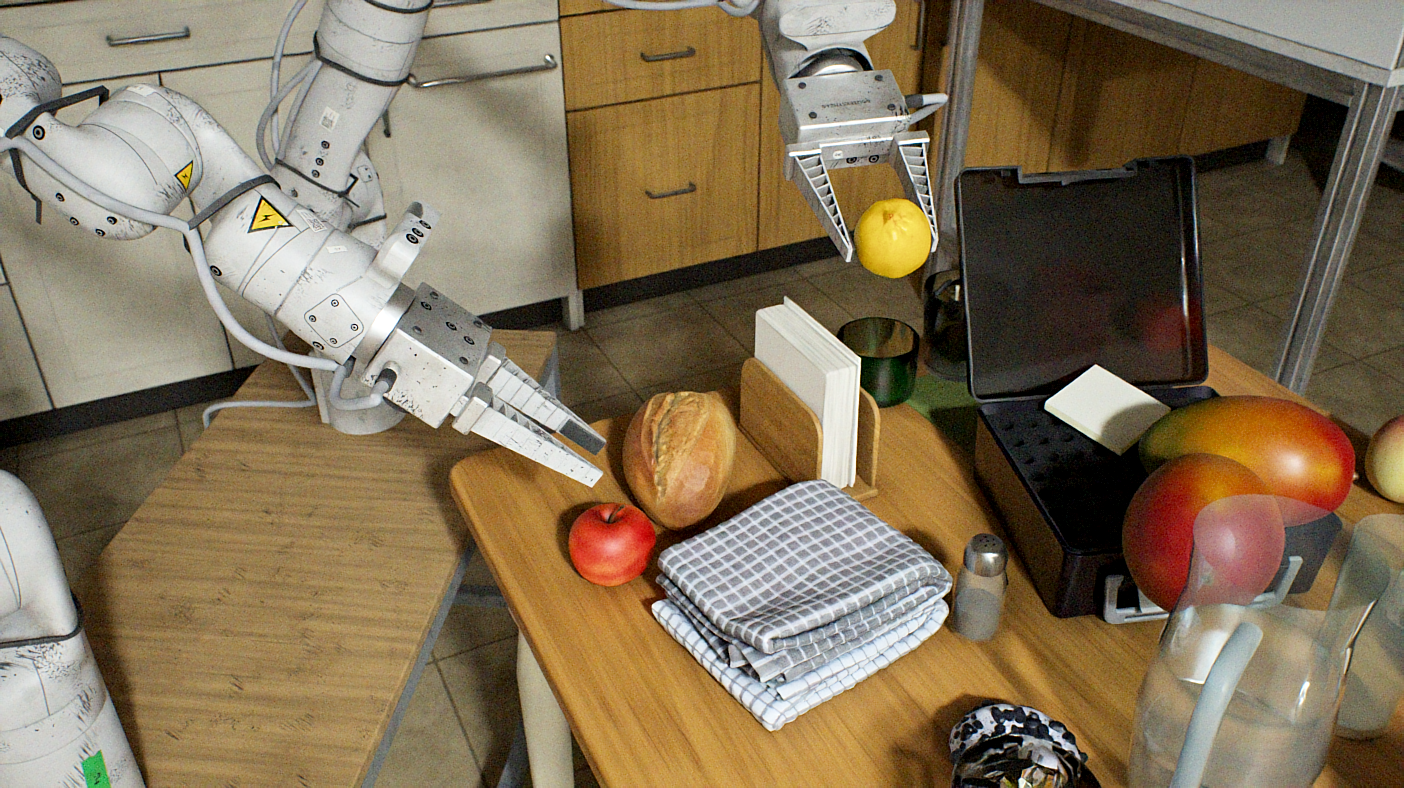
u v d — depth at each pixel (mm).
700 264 2946
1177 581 745
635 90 2554
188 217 2261
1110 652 866
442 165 2433
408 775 1692
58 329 2255
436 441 1358
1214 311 2854
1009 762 676
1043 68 3027
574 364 2664
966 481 1044
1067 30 3000
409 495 1271
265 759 969
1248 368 1204
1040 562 908
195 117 720
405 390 744
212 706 1018
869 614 814
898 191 3016
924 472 1056
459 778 1687
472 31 2338
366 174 1246
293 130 1165
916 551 856
